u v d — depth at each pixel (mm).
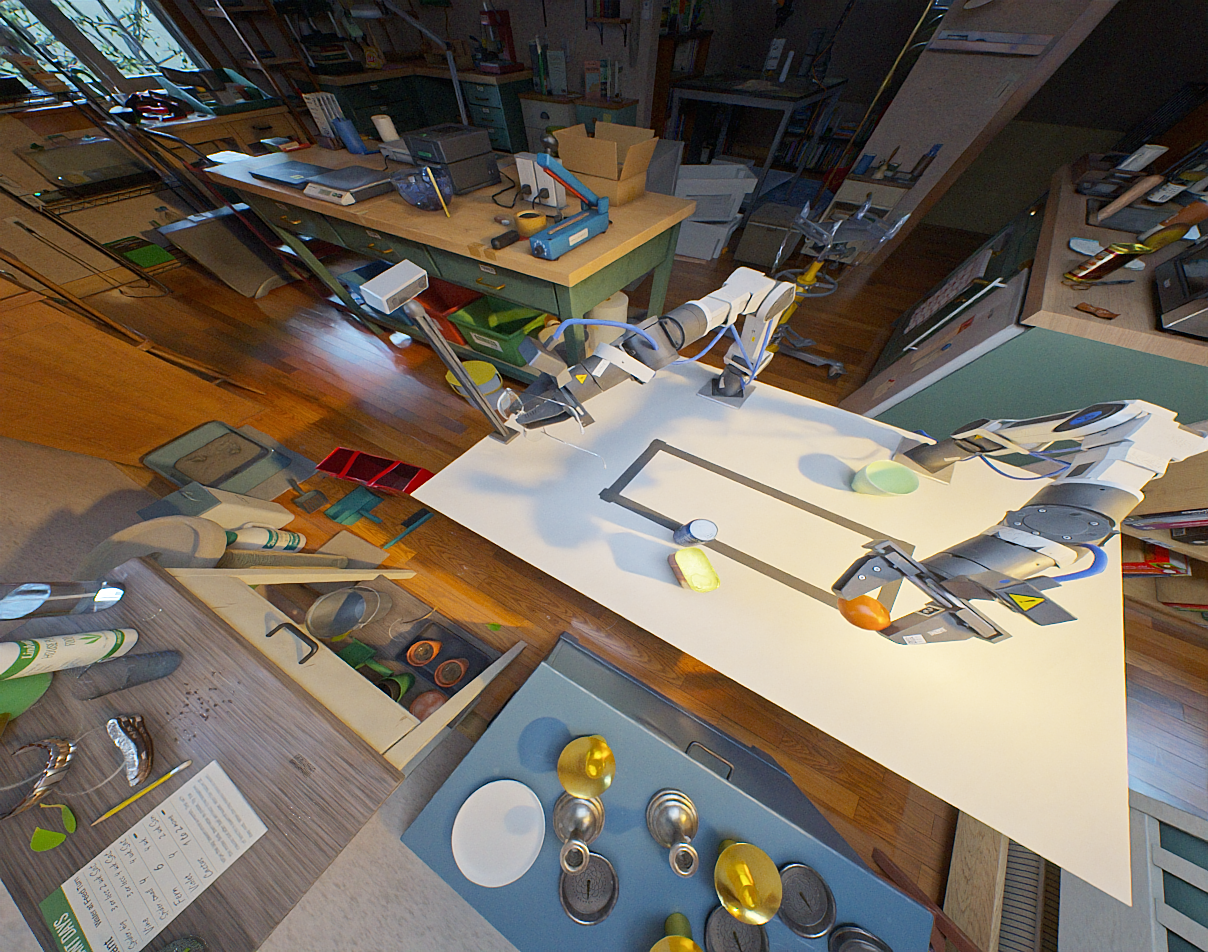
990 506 649
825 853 538
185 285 2332
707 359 1930
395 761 421
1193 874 549
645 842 543
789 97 2086
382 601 943
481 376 1492
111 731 382
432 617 969
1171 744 981
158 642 450
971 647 514
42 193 1808
